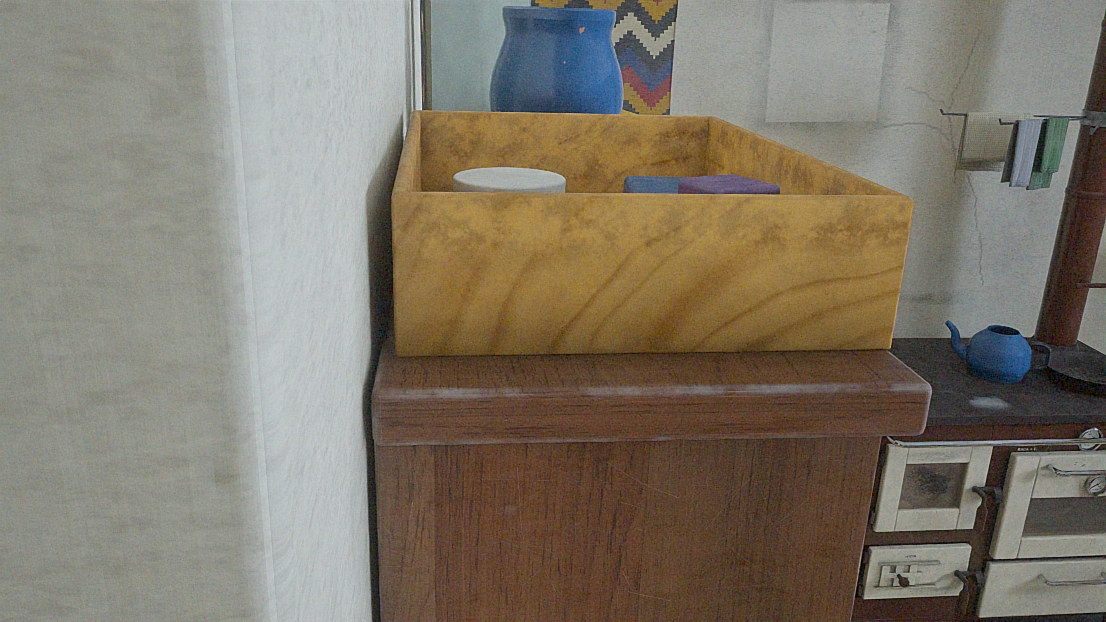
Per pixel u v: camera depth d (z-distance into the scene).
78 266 0.201
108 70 0.188
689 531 0.475
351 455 0.384
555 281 0.458
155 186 0.197
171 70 0.190
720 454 0.462
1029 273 3.032
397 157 0.688
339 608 0.345
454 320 0.458
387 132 0.578
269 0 0.213
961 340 2.886
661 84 2.679
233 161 0.199
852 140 2.817
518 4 0.991
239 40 0.193
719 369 0.460
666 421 0.440
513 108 0.838
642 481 0.462
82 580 0.227
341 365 0.349
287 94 0.236
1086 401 2.452
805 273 0.473
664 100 2.697
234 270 0.206
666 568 0.481
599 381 0.440
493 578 0.472
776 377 0.452
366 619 0.449
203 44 0.189
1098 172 2.603
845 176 0.533
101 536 0.223
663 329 0.474
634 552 0.476
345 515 0.363
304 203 0.263
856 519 0.484
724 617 0.496
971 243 2.975
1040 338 2.812
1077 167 2.641
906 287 3.002
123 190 0.197
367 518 0.453
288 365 0.239
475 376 0.440
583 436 0.438
